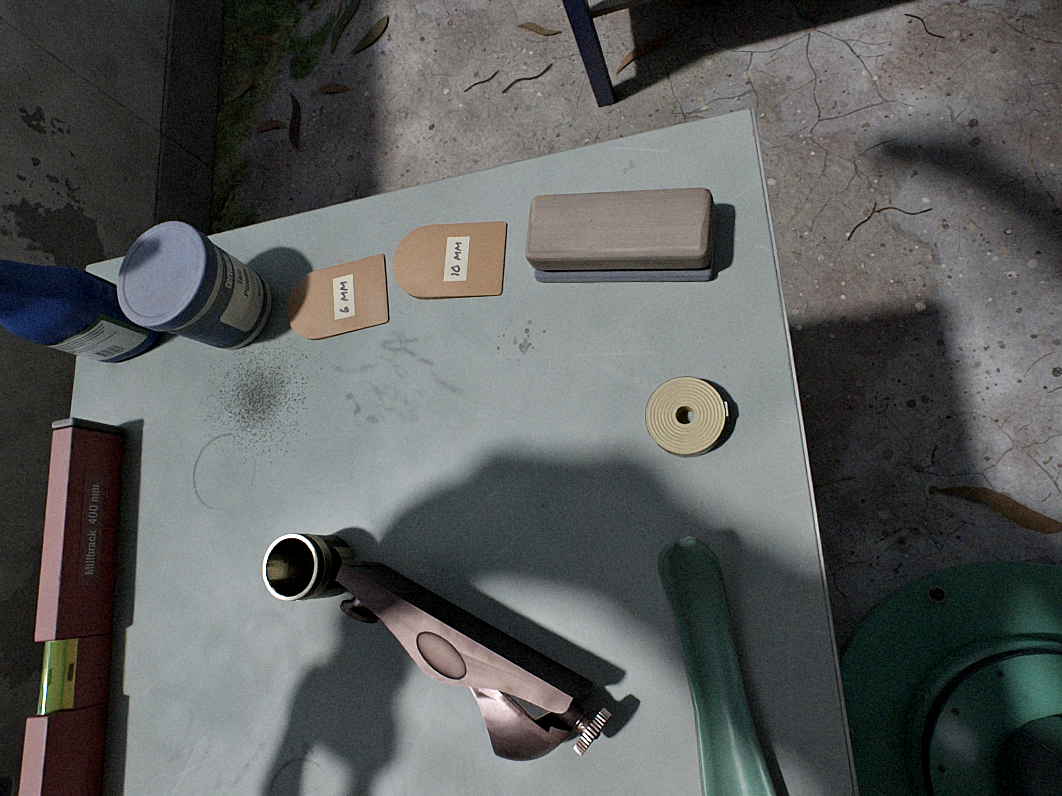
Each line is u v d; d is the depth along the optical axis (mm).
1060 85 1127
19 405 1158
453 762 449
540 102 1436
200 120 1661
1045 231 1089
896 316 1132
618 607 437
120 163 1421
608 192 457
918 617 994
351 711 479
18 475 1143
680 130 492
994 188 1125
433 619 418
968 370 1082
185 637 534
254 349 571
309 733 485
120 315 563
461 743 450
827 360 1152
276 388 556
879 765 972
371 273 547
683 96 1336
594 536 451
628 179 497
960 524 1042
